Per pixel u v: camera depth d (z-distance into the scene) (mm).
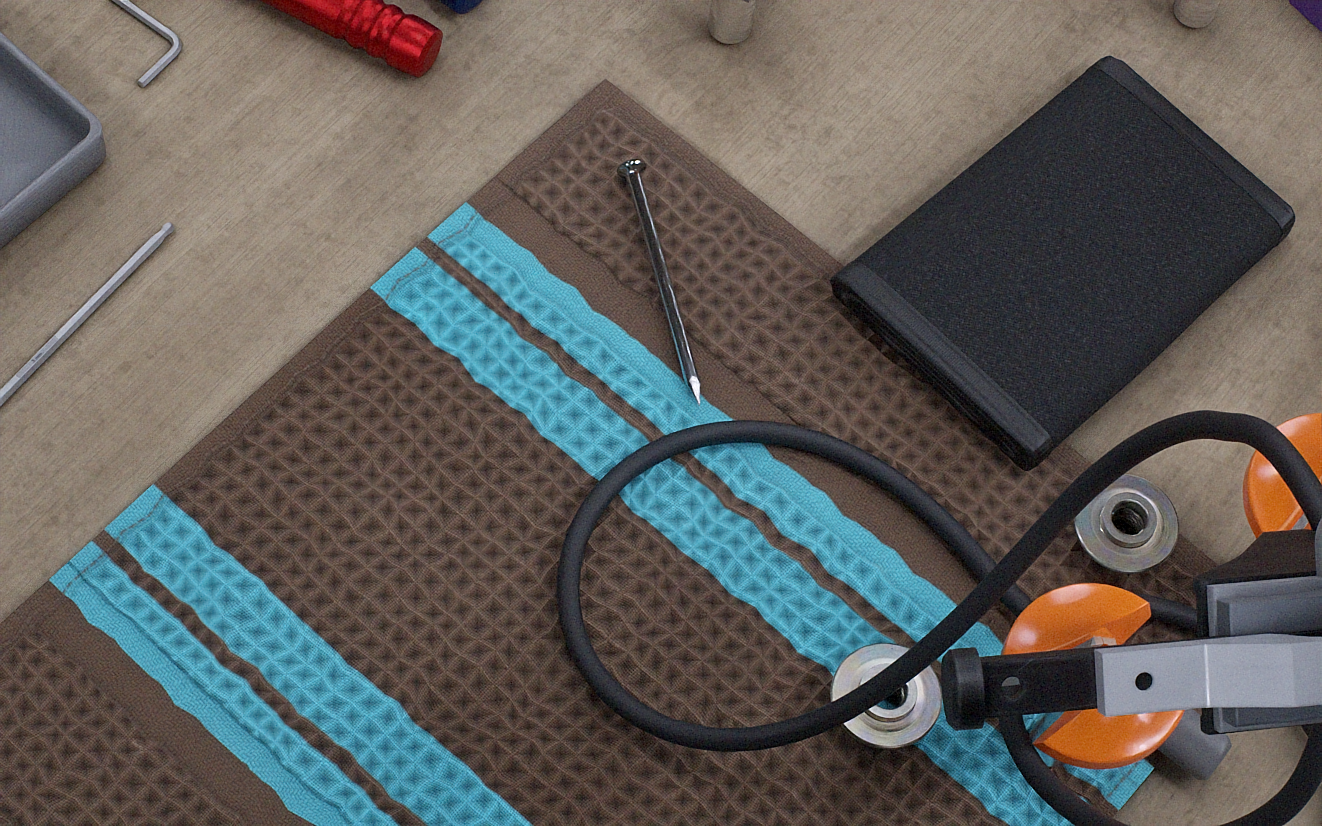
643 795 646
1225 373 714
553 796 644
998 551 682
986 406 686
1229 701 399
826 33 757
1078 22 765
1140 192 722
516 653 661
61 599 659
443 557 671
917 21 761
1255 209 723
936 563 680
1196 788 658
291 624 660
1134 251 713
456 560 671
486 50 746
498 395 693
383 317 701
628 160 719
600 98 738
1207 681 401
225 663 654
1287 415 709
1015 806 650
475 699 654
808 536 681
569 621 659
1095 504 679
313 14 735
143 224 713
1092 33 763
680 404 696
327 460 681
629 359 701
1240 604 409
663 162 729
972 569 676
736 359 703
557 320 704
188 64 737
